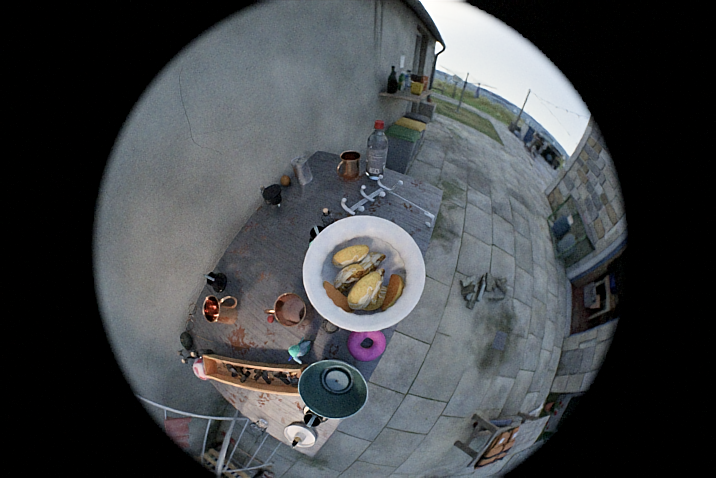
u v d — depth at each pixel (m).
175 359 0.320
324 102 0.683
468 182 1.892
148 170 0.146
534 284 1.242
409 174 1.879
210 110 0.244
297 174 0.650
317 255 0.352
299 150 0.753
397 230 0.371
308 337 0.434
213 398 0.557
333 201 0.652
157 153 0.152
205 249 0.482
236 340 0.408
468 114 3.811
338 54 0.478
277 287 0.498
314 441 0.253
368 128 1.304
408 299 0.309
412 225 0.605
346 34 0.373
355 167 0.663
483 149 2.487
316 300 0.302
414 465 0.498
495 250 1.437
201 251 0.464
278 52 0.262
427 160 2.048
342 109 0.849
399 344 1.092
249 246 0.562
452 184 1.849
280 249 0.558
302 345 0.362
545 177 2.557
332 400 0.325
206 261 0.501
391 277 0.414
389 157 1.728
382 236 0.390
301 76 0.446
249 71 0.250
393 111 1.601
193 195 0.354
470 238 1.494
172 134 0.170
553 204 1.824
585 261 0.804
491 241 1.485
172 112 0.122
